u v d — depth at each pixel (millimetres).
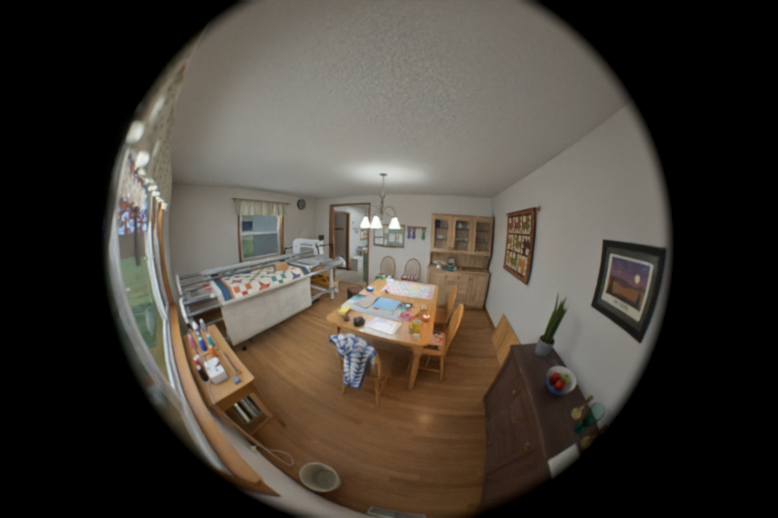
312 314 2701
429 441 642
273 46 194
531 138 755
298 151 1366
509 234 2075
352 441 641
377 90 642
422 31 233
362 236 6674
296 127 932
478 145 1134
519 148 961
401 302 1891
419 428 796
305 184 2762
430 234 3672
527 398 417
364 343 946
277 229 3523
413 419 904
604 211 359
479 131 920
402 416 945
